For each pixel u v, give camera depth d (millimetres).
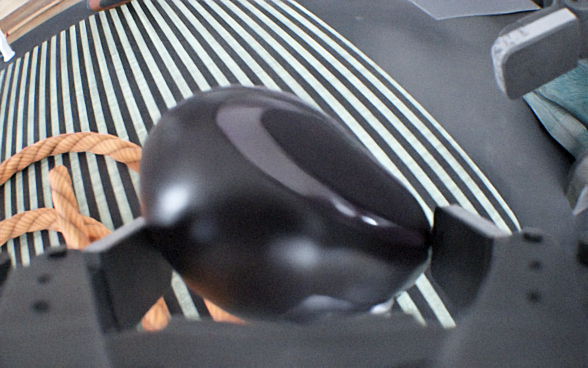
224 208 72
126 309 79
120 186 184
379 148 181
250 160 71
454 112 193
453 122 189
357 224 74
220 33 247
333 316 85
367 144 182
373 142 183
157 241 85
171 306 149
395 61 219
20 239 174
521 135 181
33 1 1769
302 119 78
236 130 72
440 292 140
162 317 137
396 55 222
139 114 211
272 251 73
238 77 218
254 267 75
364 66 214
